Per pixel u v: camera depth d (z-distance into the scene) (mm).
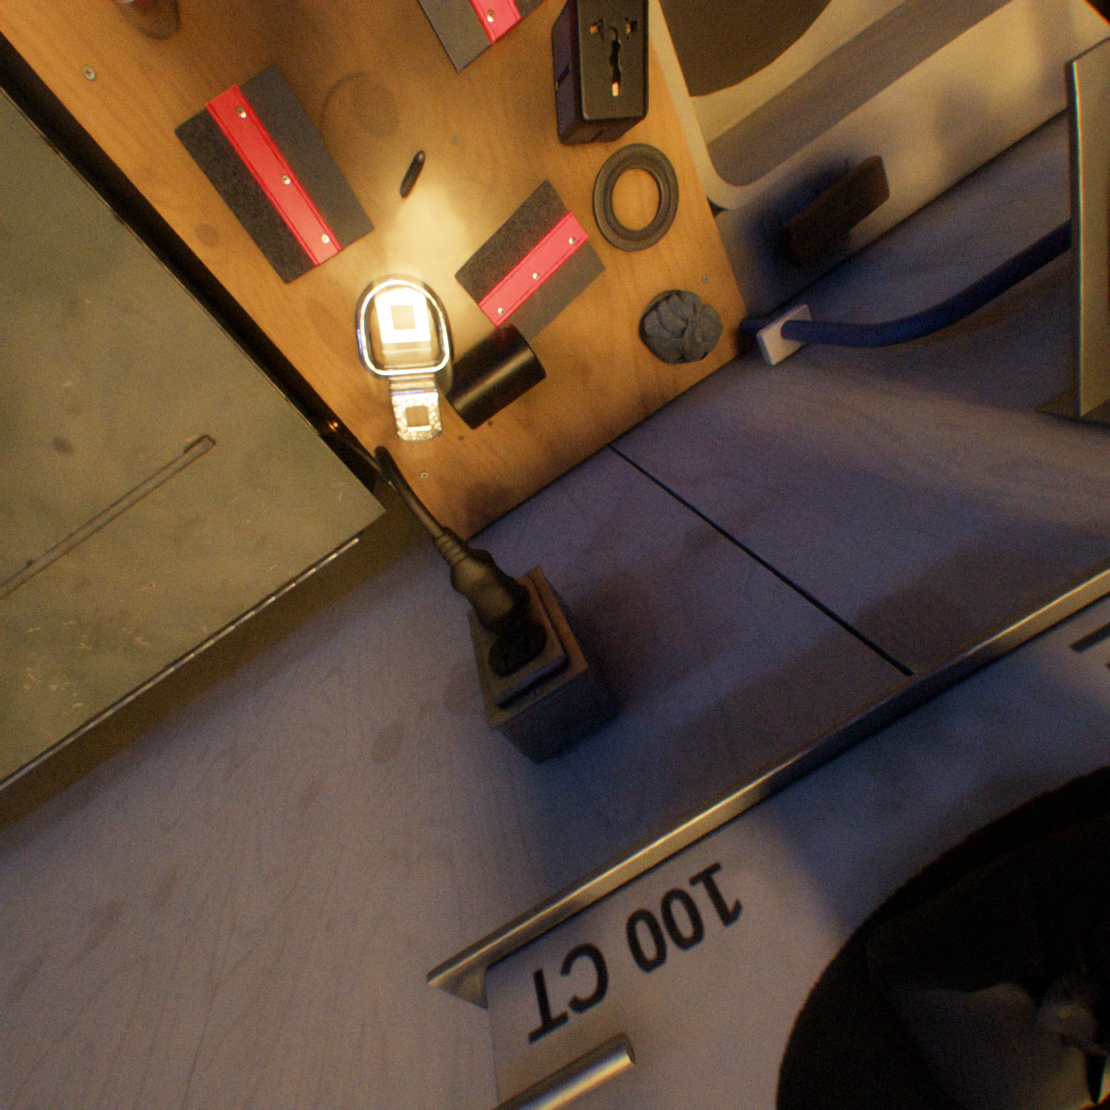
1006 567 213
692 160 409
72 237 343
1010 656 119
